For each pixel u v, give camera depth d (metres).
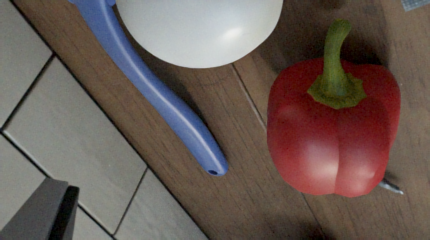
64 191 0.088
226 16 0.223
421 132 0.348
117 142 0.481
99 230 0.464
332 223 0.489
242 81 0.375
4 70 0.381
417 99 0.325
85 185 0.449
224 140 0.440
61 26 0.394
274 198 0.490
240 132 0.423
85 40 0.398
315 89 0.293
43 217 0.081
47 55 0.413
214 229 0.597
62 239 0.081
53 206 0.084
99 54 0.406
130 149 0.496
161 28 0.233
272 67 0.348
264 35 0.245
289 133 0.277
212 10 0.222
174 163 0.504
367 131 0.278
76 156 0.439
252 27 0.232
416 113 0.335
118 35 0.317
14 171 0.389
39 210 0.083
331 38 0.280
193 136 0.412
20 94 0.392
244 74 0.364
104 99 0.456
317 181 0.300
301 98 0.284
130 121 0.470
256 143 0.427
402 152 0.371
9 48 0.384
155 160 0.513
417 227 0.442
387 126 0.286
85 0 0.301
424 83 0.313
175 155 0.491
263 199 0.499
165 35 0.235
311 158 0.281
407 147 0.365
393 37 0.294
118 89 0.435
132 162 0.498
